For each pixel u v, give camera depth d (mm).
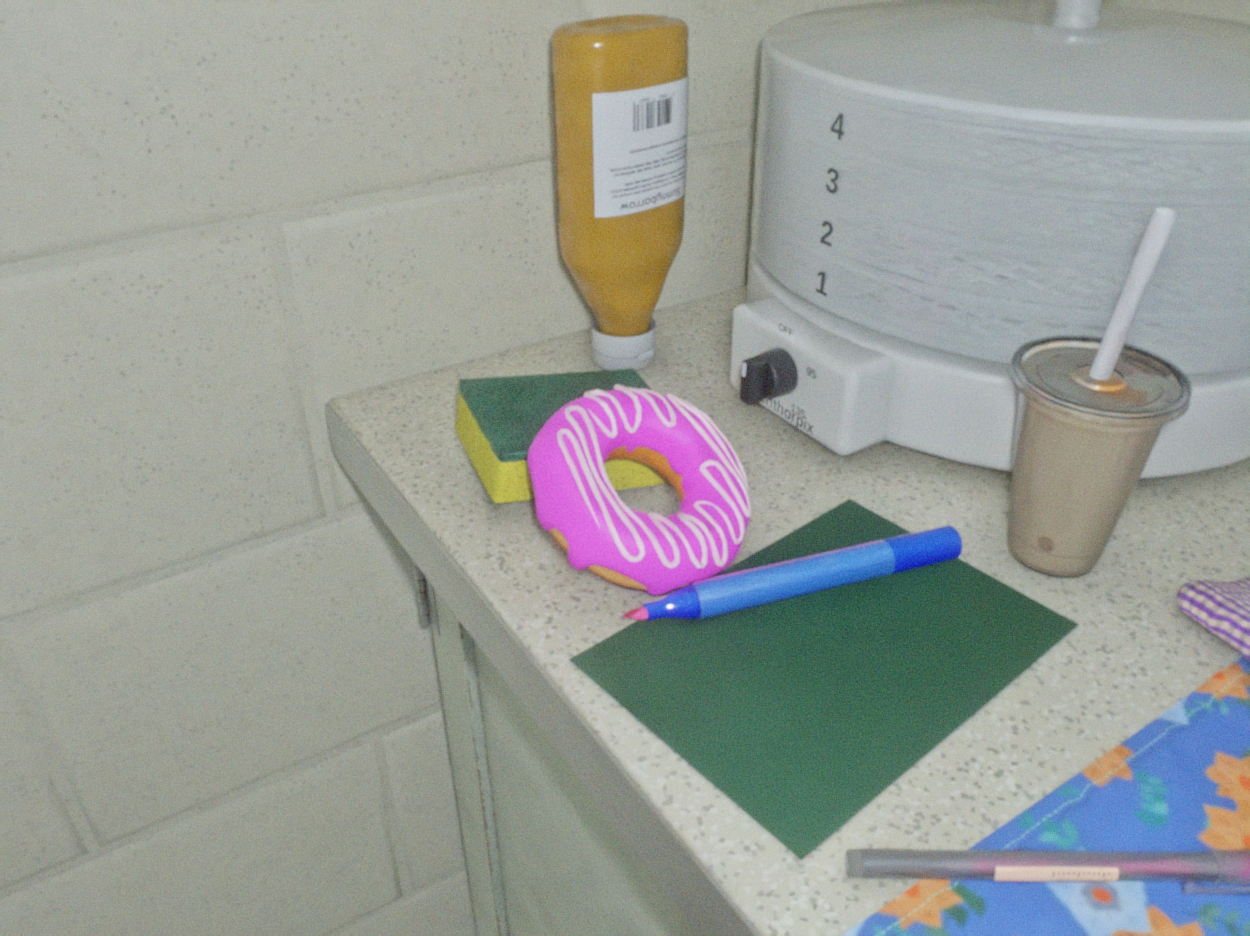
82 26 467
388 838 836
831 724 386
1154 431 412
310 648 703
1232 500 513
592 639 428
